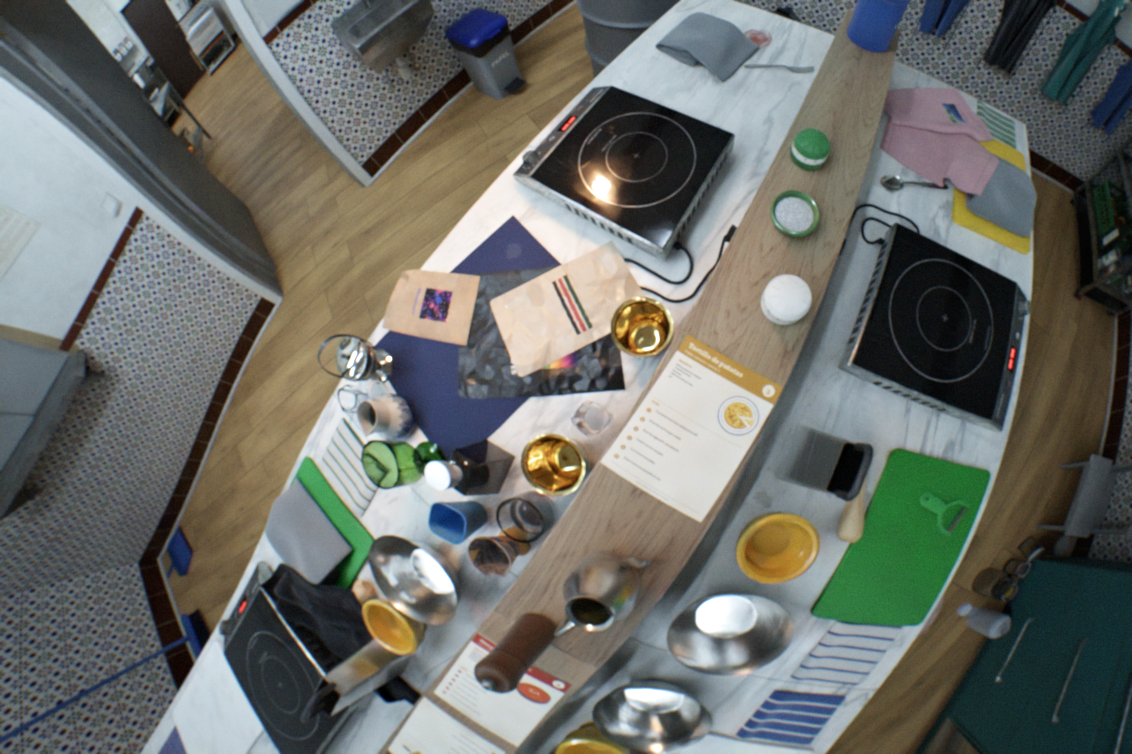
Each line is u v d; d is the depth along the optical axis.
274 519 0.205
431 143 1.961
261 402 0.916
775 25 1.156
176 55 1.958
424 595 0.259
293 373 1.086
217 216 1.002
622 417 0.538
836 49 0.882
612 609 0.207
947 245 0.730
